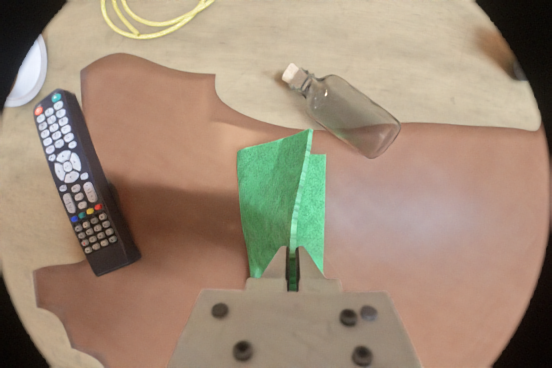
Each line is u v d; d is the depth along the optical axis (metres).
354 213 0.224
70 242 0.247
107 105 0.227
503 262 0.220
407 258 0.226
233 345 0.074
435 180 0.217
